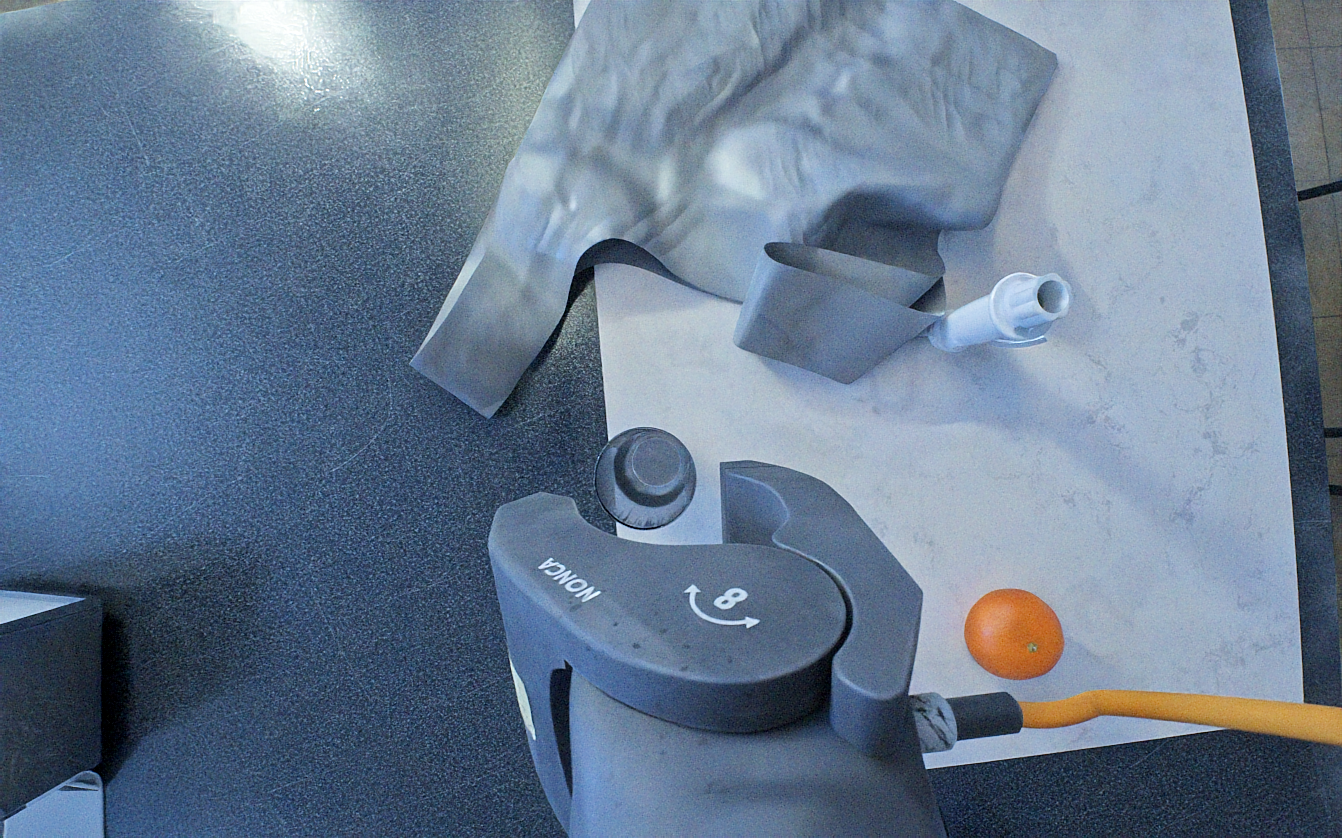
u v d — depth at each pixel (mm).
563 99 318
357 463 327
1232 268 316
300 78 330
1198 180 317
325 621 326
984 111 310
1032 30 320
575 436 324
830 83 316
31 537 330
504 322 304
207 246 330
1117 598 316
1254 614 314
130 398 330
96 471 330
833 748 80
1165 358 317
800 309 287
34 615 285
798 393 321
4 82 334
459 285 324
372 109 329
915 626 89
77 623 305
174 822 327
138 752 328
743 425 321
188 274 330
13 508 331
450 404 326
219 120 330
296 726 326
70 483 330
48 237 332
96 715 316
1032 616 283
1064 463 317
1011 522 318
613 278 323
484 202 327
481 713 324
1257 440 315
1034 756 318
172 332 330
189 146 331
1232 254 316
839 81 314
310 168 329
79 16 333
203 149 330
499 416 325
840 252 305
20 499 331
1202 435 316
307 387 328
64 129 333
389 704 325
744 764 78
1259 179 318
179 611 328
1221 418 316
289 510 327
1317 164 1044
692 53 314
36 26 334
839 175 282
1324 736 66
